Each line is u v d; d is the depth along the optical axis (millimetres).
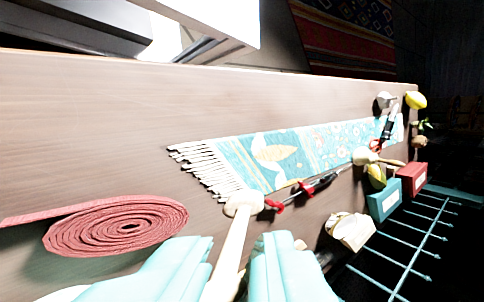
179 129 205
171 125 199
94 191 170
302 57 972
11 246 145
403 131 709
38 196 149
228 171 254
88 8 367
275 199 329
